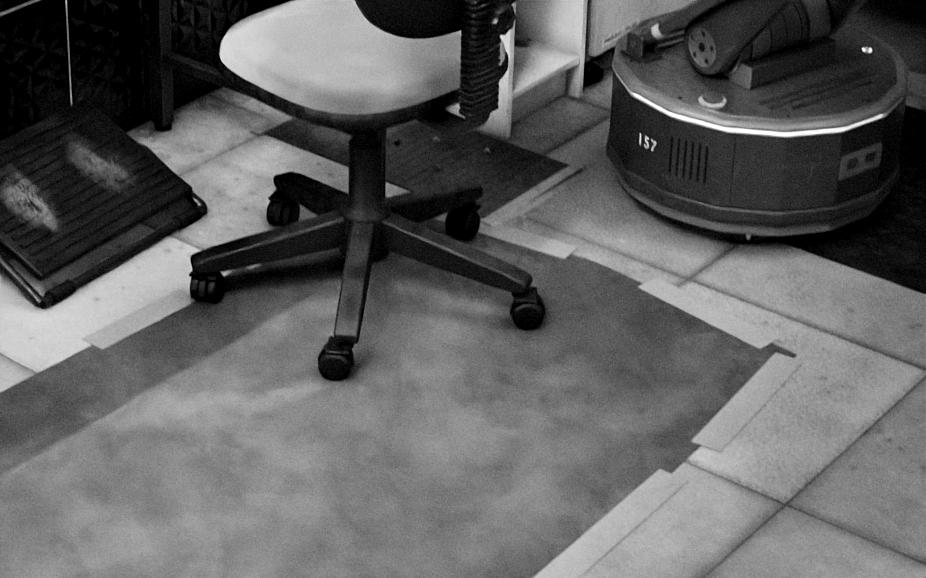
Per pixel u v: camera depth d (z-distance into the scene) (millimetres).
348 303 3360
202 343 3448
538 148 4061
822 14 3769
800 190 3621
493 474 3117
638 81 3725
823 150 3597
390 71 3289
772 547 2947
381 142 3484
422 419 3248
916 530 2971
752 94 3672
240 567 2925
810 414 3243
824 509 3023
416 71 3292
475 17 3168
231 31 3444
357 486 3094
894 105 3662
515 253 3702
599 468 3126
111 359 3406
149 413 3268
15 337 3468
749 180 3620
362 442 3195
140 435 3215
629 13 4290
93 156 3798
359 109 3233
